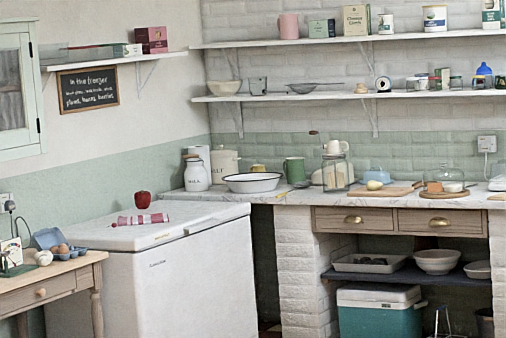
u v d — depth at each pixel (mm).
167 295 5641
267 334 6857
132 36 6465
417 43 6422
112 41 6319
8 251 5059
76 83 6060
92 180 6184
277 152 6917
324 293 6412
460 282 6000
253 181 6436
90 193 6171
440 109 6417
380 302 6271
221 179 6860
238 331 6172
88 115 6155
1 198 5568
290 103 6829
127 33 6428
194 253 5829
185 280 5765
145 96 6566
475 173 6382
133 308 5487
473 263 6211
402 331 6250
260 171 6804
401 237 6633
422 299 6504
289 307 6426
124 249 5463
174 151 6799
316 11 6672
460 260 6492
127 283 5482
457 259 6168
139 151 6521
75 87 6054
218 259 6009
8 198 5607
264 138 6942
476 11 6246
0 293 4857
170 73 6764
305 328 6400
